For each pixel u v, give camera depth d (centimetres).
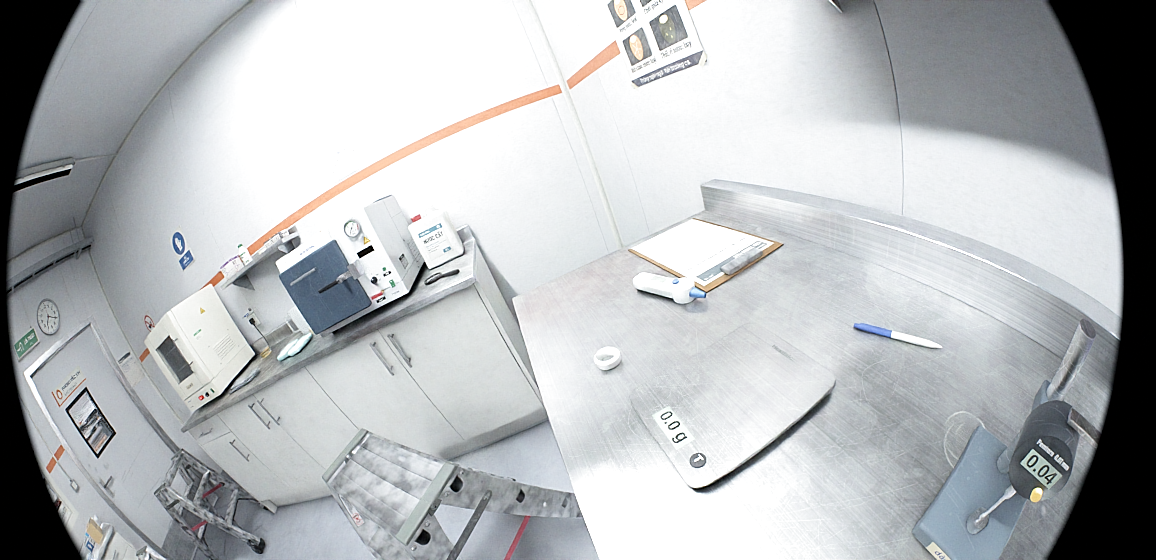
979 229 21.5
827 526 17.2
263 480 121.2
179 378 100.8
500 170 168.5
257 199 131.7
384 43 126.8
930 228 30.3
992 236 19.2
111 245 82.4
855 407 25.4
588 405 43.5
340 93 129.5
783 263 53.9
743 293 51.6
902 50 22.6
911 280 33.9
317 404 117.4
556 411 44.6
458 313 122.0
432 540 47.0
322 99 127.2
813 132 49.0
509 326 151.7
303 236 148.2
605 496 30.3
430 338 122.3
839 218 46.6
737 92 62.9
